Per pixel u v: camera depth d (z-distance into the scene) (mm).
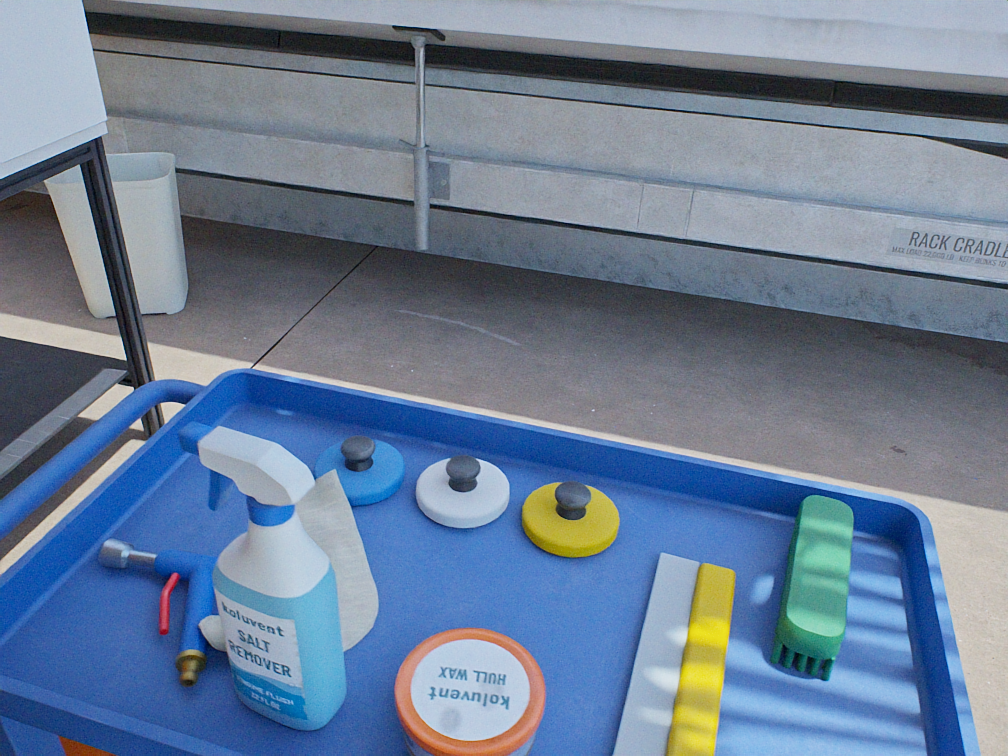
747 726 738
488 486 969
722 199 2470
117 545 866
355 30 2524
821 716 749
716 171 2479
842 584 804
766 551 923
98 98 1858
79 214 2698
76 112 1801
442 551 910
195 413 1045
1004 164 2245
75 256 2785
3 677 699
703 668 763
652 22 1984
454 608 843
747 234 2502
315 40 2657
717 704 733
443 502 945
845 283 3011
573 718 740
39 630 806
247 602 646
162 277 2878
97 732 691
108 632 806
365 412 1081
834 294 3044
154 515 946
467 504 943
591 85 2511
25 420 2019
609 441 999
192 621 788
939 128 2287
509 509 971
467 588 866
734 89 2356
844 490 934
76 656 782
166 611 809
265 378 1102
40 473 926
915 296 2961
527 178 2617
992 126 2254
